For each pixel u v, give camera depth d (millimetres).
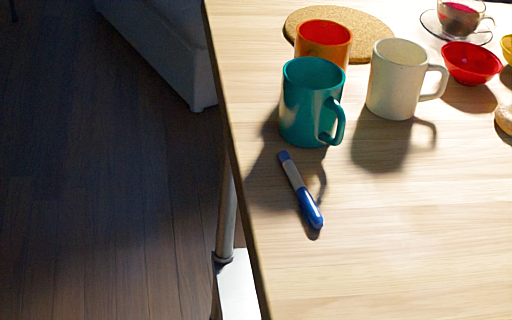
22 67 2677
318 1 1305
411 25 1265
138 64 2746
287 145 948
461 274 784
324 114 912
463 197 892
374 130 992
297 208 852
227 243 1588
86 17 3029
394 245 814
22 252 1927
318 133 929
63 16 3026
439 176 922
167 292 1867
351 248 806
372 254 800
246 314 1508
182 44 2424
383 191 889
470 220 858
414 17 1293
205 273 1932
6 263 1888
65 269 1895
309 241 810
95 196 2136
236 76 1072
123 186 2183
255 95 1035
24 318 1747
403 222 847
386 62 962
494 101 1085
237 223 2097
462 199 889
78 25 2970
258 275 777
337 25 1034
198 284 1899
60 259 1922
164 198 2156
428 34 1244
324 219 840
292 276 766
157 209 2115
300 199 851
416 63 1018
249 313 1511
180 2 2408
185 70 2460
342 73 922
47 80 2615
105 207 2102
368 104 1024
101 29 2950
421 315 733
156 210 2111
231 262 1624
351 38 999
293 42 1170
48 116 2437
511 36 1191
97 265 1919
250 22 1214
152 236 2025
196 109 2490
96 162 2262
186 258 1970
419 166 936
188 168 2276
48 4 3112
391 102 993
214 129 2450
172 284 1891
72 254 1941
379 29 1216
